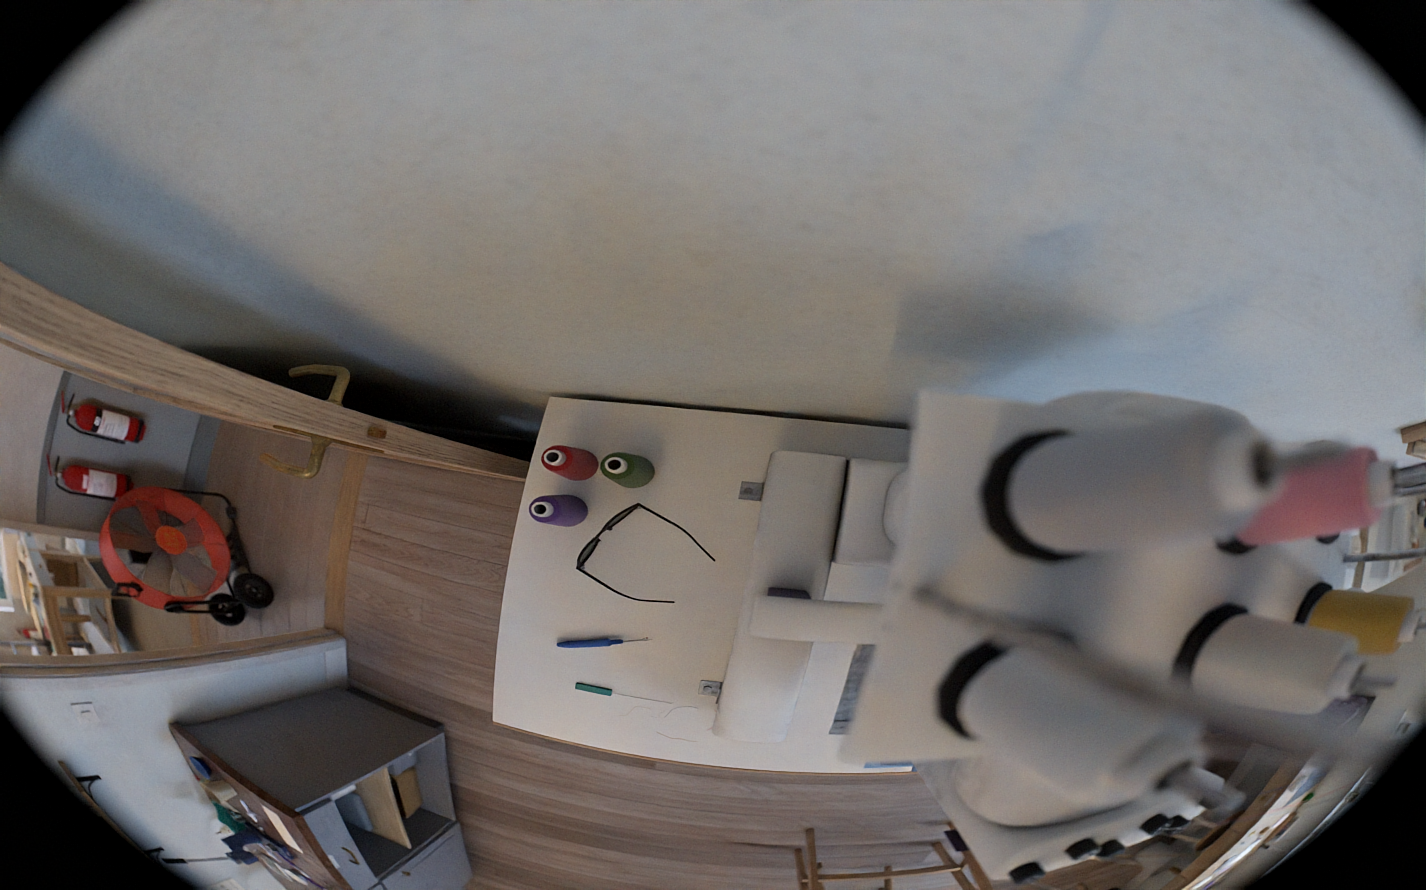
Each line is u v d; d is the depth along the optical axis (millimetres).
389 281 320
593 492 618
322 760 618
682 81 124
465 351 511
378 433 428
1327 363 180
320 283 321
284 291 337
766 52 105
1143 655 128
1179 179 109
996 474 158
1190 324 219
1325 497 79
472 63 106
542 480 628
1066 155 125
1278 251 114
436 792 949
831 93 123
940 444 168
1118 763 51
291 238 236
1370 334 115
